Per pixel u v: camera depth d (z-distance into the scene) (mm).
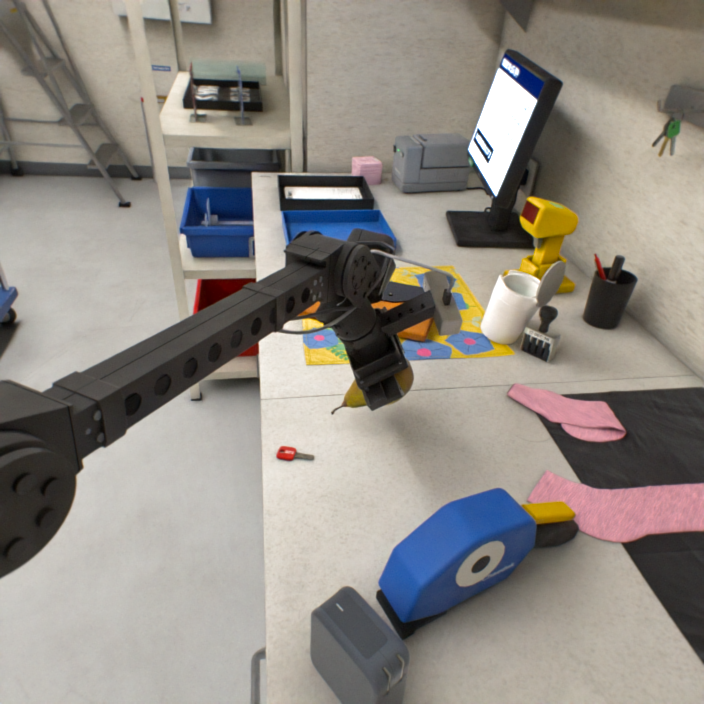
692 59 989
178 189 4192
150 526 1766
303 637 575
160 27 3845
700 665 584
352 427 828
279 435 807
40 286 2929
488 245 1378
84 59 3886
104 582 1613
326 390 897
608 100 1197
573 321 1112
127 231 3539
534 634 591
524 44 1545
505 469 776
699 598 639
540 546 650
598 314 1080
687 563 673
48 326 2637
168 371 390
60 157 4183
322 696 533
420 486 742
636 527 705
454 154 1643
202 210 2296
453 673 555
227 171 2310
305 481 739
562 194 1374
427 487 741
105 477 1918
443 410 871
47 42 3762
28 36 3796
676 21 1027
